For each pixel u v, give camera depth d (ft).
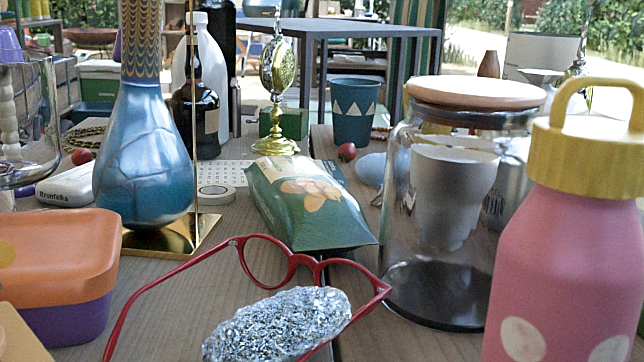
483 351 0.944
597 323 0.792
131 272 1.453
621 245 0.781
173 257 1.523
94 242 1.217
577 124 0.830
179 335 1.201
